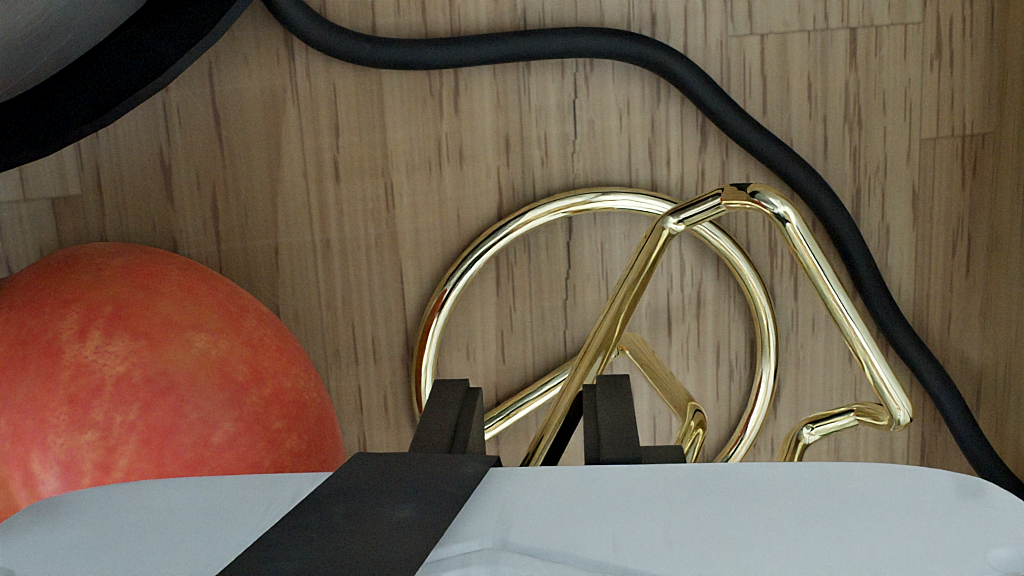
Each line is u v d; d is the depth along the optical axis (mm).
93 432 179
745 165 261
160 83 214
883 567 97
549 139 252
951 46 262
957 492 111
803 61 257
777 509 108
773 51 255
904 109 264
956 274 278
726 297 269
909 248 274
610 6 247
